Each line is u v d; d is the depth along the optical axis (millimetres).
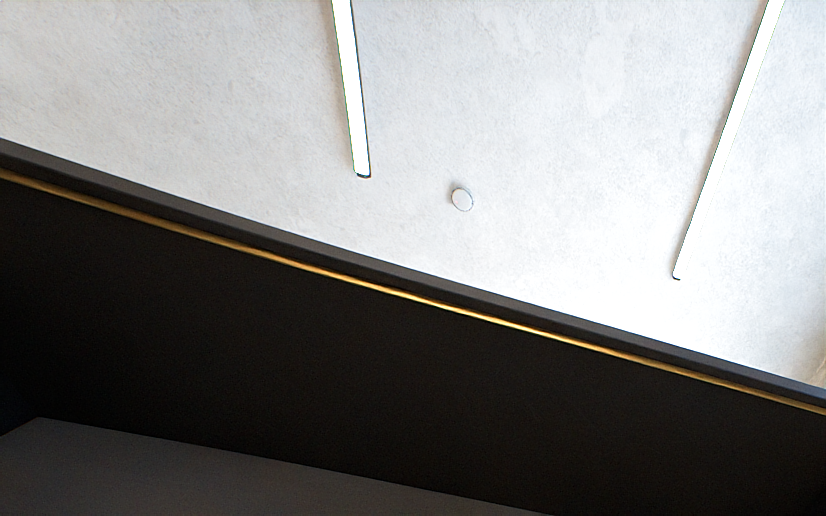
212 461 511
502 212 2330
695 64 1958
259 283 400
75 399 480
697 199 2294
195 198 2305
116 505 451
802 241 2429
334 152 2166
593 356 448
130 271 395
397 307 414
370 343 437
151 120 2115
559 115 2068
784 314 2701
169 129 2132
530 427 506
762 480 562
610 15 1863
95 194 359
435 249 2448
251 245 379
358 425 503
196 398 479
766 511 599
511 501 585
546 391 475
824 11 1865
